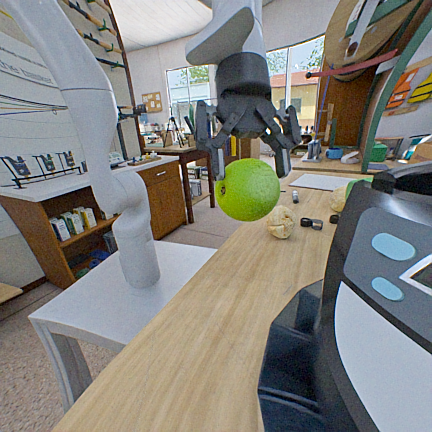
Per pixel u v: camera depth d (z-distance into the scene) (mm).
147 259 597
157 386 246
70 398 679
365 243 142
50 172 1601
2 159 1377
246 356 271
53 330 559
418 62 4564
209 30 250
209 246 2064
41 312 561
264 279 400
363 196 160
